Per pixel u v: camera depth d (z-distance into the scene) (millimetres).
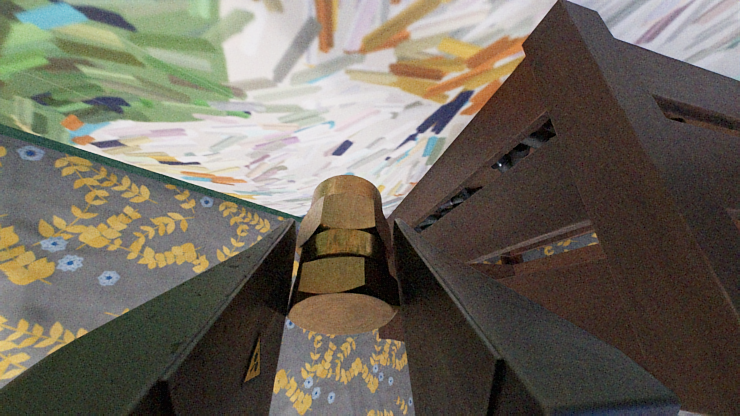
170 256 329
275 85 201
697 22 160
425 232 306
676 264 89
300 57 180
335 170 317
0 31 162
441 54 179
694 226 88
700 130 143
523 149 230
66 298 257
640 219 100
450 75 194
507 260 530
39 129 246
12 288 235
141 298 298
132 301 291
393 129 249
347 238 91
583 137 125
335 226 94
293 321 89
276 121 238
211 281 55
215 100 215
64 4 149
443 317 57
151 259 314
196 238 356
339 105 221
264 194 376
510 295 55
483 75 194
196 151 279
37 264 250
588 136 123
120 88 203
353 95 211
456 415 52
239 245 397
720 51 178
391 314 89
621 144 109
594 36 136
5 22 158
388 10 153
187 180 337
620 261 105
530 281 157
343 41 170
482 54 179
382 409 513
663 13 156
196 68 187
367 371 512
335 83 200
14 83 198
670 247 91
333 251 87
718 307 79
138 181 326
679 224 90
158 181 342
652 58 170
